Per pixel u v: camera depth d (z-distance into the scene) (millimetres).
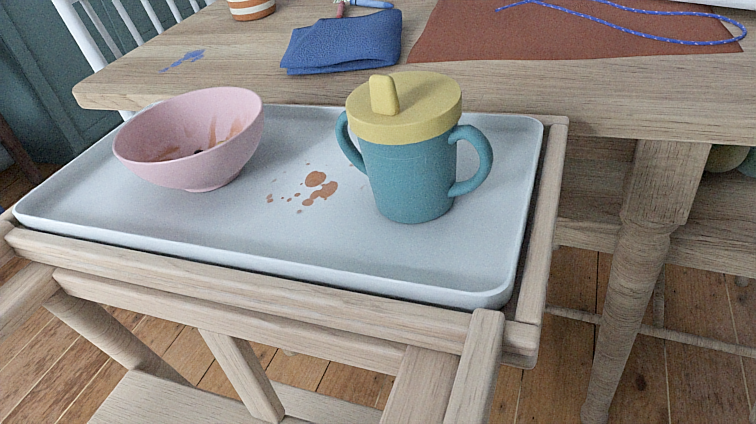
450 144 326
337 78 588
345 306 297
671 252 752
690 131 429
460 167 406
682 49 520
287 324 331
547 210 336
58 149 2071
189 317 367
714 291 1162
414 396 276
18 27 1775
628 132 449
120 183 465
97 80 708
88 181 477
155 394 500
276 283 319
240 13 811
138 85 667
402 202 344
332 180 418
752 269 713
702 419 941
